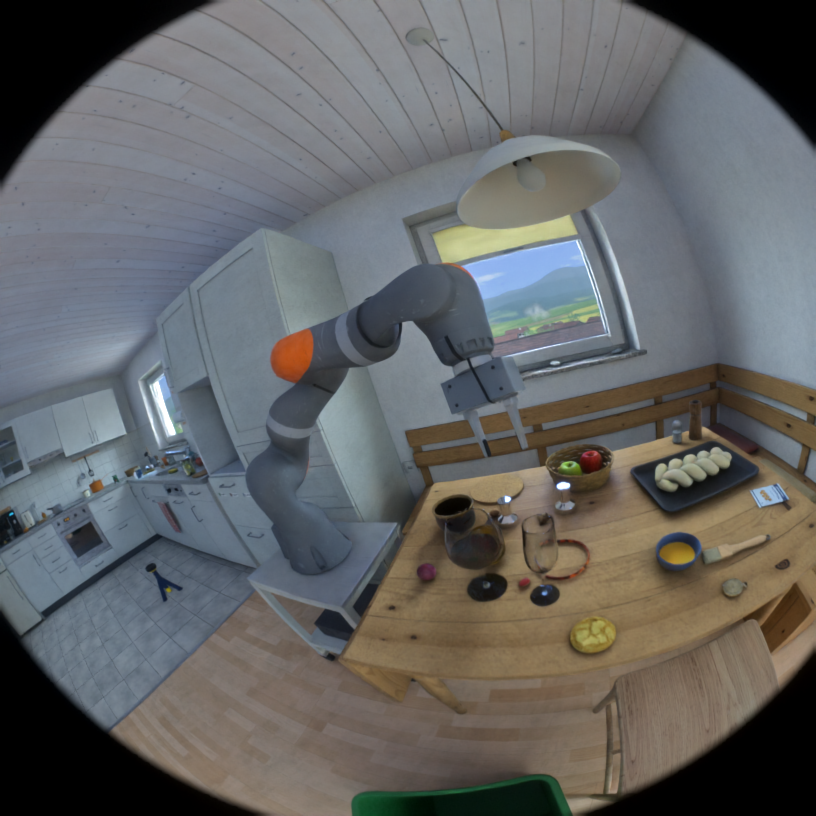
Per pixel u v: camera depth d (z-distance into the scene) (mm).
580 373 1324
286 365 601
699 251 900
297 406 710
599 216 1073
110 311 1264
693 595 257
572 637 305
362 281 1491
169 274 1350
